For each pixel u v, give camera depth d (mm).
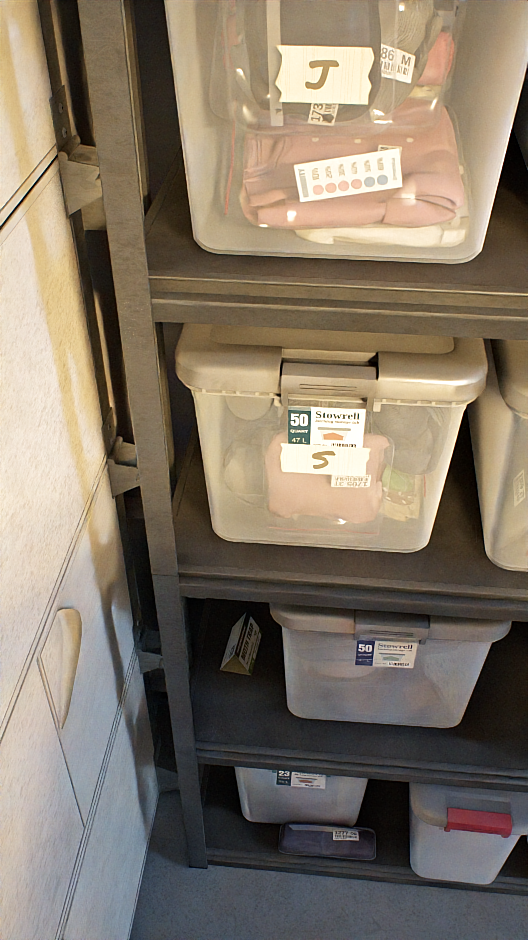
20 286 885
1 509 870
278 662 1623
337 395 999
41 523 994
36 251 925
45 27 903
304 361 1024
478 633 1281
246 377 995
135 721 1590
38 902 1082
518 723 1522
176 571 1184
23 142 863
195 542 1230
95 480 1212
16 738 961
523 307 888
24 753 992
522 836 1773
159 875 1772
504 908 1722
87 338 1132
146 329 930
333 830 1724
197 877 1769
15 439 897
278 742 1492
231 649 1606
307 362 1022
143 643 1570
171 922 1701
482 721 1525
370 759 1467
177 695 1380
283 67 780
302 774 1624
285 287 897
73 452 1101
